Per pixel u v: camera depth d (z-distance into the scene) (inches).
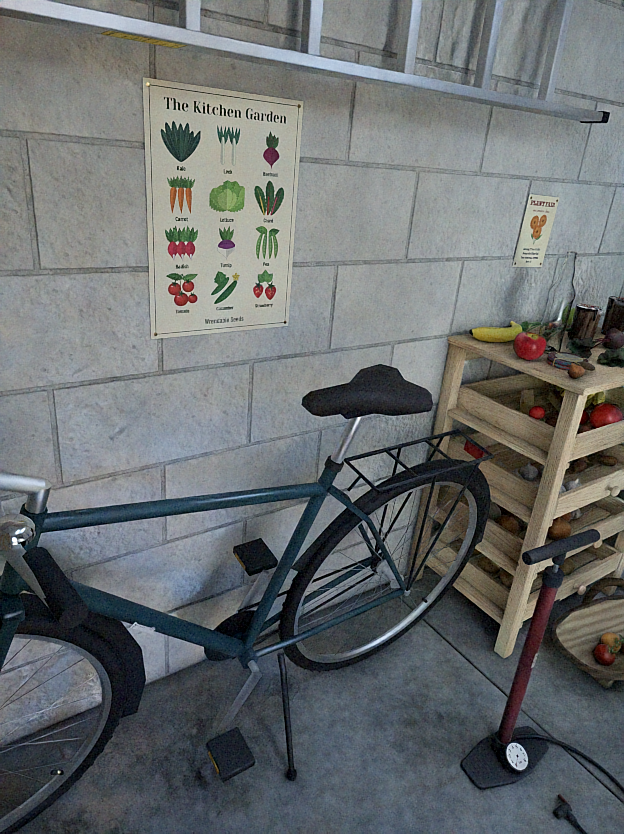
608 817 54.69
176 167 44.56
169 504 39.82
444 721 62.44
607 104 69.74
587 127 69.31
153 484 54.25
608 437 64.53
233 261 50.15
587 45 64.20
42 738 57.00
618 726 63.84
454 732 61.35
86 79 39.26
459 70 56.08
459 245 64.82
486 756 58.60
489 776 56.78
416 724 61.82
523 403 70.11
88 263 43.70
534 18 58.65
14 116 37.82
